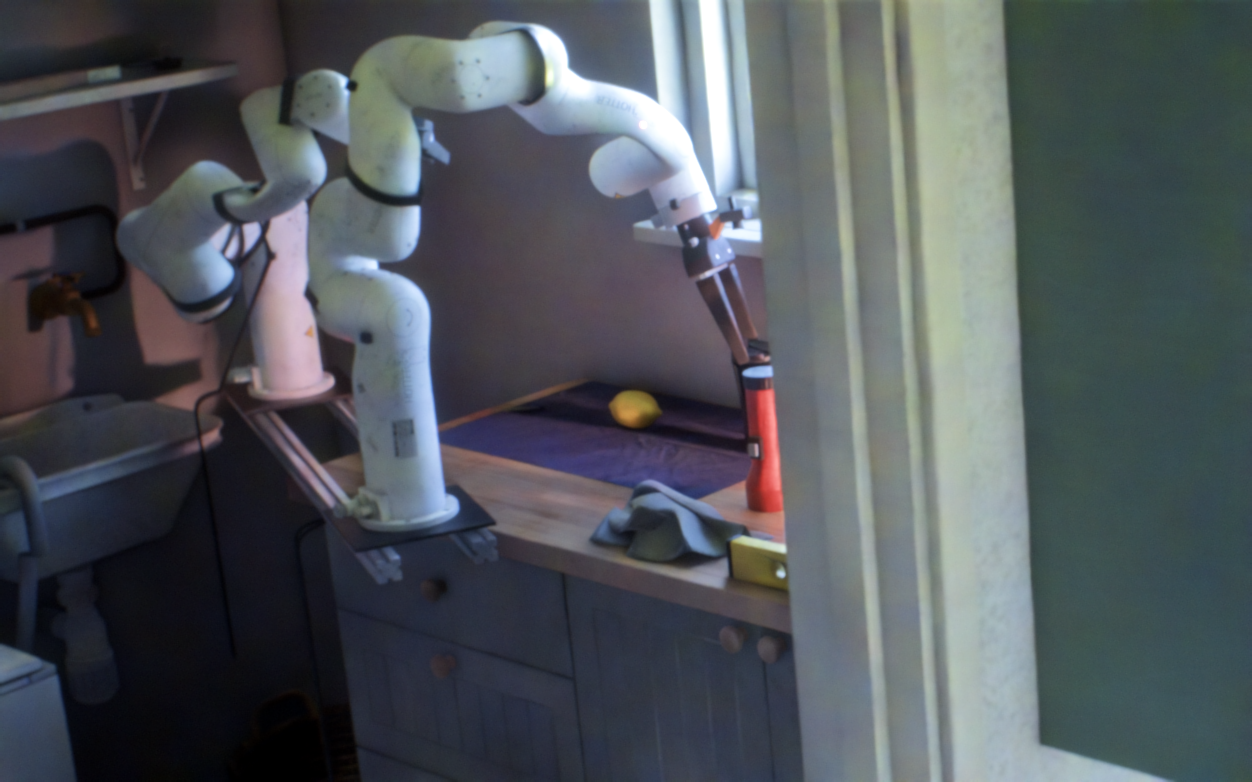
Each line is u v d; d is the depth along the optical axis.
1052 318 1.390
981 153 1.359
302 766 4.352
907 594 1.381
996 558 1.427
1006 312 1.399
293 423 4.225
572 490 3.300
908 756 1.417
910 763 1.417
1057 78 1.342
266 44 4.067
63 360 3.864
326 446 4.287
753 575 2.920
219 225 3.200
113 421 3.926
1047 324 1.394
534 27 3.024
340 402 3.662
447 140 3.891
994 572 1.428
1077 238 1.363
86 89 3.615
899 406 1.346
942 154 1.314
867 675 1.404
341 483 3.384
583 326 3.806
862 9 1.284
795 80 1.313
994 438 1.408
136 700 4.064
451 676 3.362
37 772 3.250
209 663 4.165
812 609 1.434
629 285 3.714
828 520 1.389
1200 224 1.309
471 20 3.776
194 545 4.106
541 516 3.203
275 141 3.081
